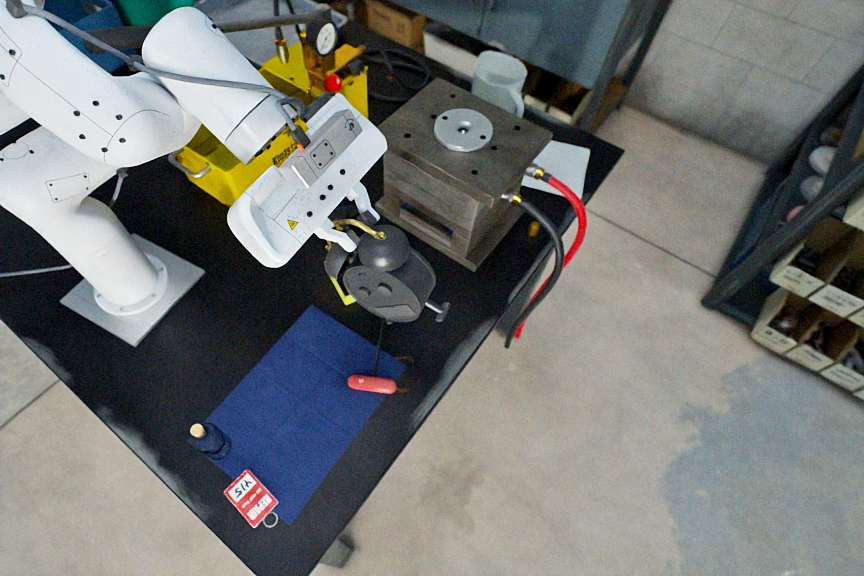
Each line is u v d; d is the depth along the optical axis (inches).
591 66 74.01
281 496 27.24
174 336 32.25
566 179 40.70
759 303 73.75
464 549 56.82
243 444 28.68
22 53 14.68
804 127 84.46
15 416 63.39
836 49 74.77
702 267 79.44
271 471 27.93
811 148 76.21
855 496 61.26
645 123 98.02
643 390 67.89
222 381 30.71
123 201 38.25
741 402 67.39
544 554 56.80
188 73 16.67
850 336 65.30
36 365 67.15
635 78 96.52
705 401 67.31
